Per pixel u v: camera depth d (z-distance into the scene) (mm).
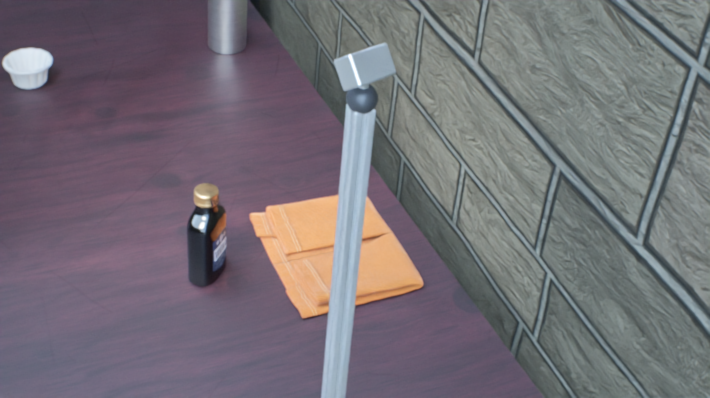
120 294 1350
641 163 1281
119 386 1225
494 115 1613
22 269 1370
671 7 1176
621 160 1320
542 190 1516
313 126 1702
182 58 1838
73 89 1728
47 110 1672
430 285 1419
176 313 1332
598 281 1418
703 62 1142
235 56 1860
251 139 1657
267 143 1652
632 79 1268
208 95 1749
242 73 1815
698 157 1178
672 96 1202
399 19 1882
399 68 1920
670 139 1220
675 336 1276
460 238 1803
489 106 1623
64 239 1425
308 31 2359
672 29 1181
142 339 1290
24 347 1260
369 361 1296
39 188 1510
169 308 1338
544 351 1593
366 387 1261
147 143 1623
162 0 2006
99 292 1349
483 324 1367
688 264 1228
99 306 1329
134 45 1860
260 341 1306
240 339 1306
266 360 1281
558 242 1500
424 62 1815
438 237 1888
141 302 1342
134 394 1218
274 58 1866
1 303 1316
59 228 1443
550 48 1430
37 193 1500
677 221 1234
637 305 1341
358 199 959
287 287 1385
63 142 1606
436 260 1462
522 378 1295
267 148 1641
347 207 956
